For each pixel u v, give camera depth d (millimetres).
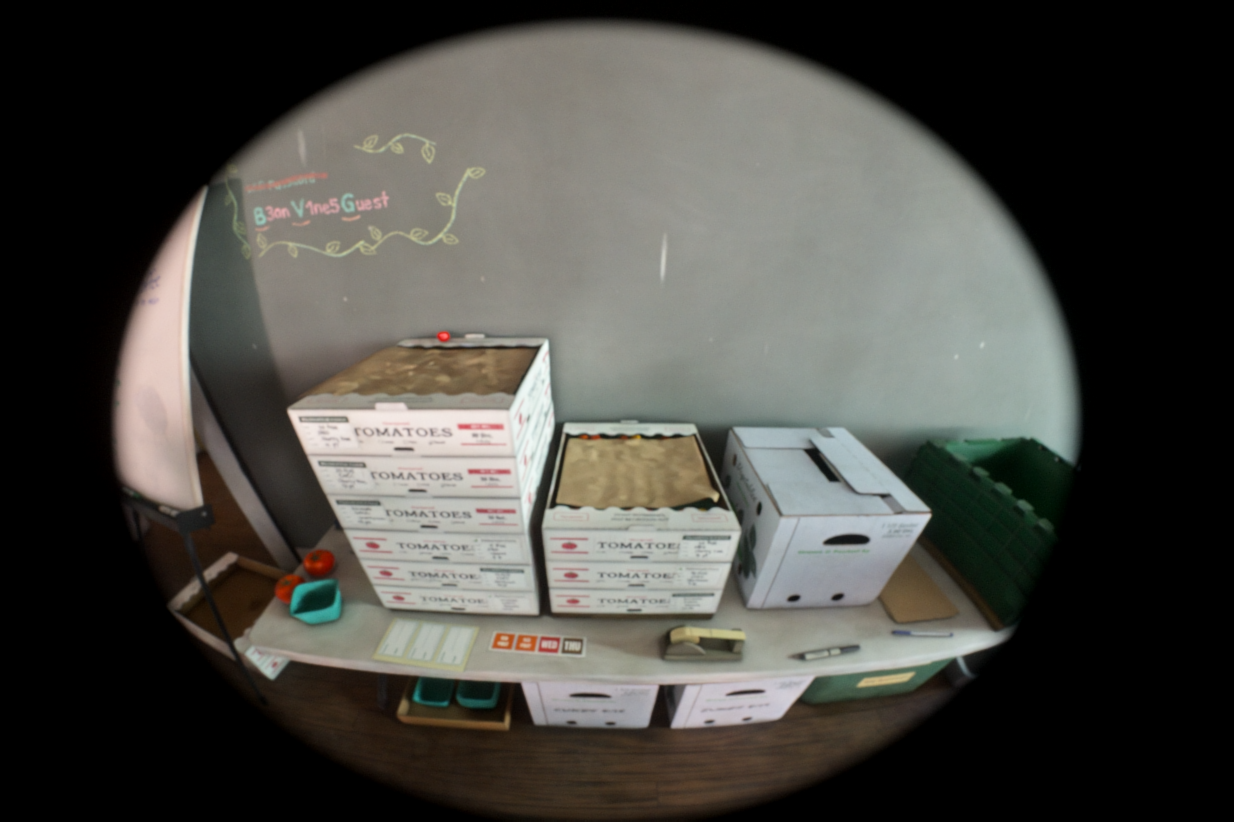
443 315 998
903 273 918
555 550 756
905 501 769
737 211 860
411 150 794
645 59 695
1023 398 1094
